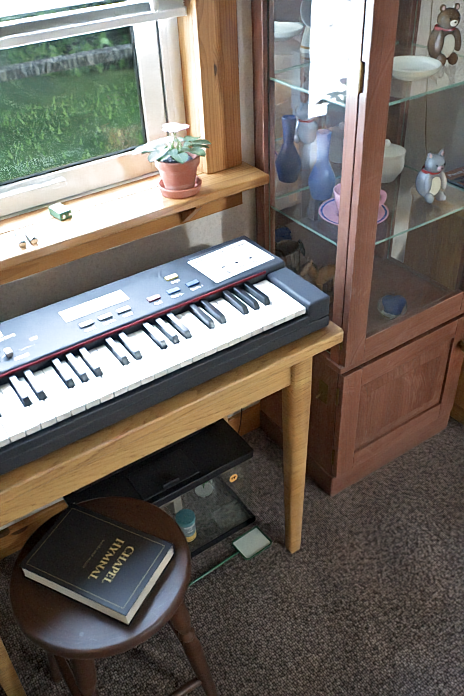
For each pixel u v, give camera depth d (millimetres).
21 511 1044
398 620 1464
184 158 1244
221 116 1353
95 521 1117
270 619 1479
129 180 1399
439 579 1539
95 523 1114
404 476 1788
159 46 1320
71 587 1020
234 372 1134
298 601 1511
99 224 1244
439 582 1533
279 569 1578
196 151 1270
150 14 1196
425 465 1816
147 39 1271
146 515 1164
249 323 1139
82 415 996
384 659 1397
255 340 1126
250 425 1931
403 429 1763
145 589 1027
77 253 1326
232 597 1526
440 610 1479
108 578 1029
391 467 1815
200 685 1370
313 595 1521
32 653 1440
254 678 1377
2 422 969
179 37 1294
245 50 1329
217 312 1150
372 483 1774
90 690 1062
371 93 1111
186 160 1238
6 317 1325
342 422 1574
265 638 1444
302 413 1327
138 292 1195
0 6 1068
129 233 1371
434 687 1347
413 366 1636
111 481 1476
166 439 1152
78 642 983
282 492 1762
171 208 1296
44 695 1368
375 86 1108
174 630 1281
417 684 1353
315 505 1724
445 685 1349
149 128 1365
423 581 1537
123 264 1419
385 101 1138
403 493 1742
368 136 1156
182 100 1367
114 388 1019
